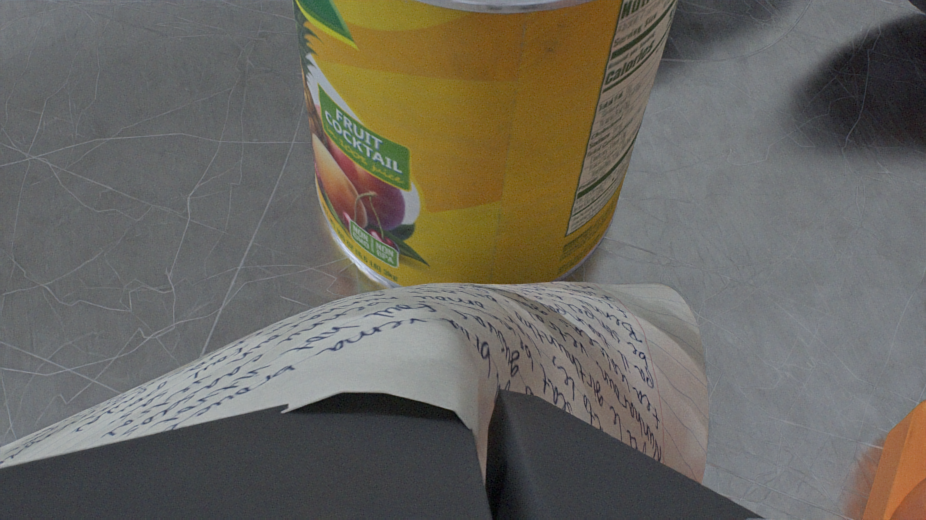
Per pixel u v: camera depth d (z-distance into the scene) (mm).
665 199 276
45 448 144
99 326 254
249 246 266
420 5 174
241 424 83
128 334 254
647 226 272
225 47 295
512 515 89
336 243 267
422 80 191
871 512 232
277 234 268
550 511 78
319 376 100
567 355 162
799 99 292
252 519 65
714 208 275
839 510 238
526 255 243
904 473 226
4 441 240
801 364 255
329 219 266
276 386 103
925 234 273
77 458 69
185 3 302
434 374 99
